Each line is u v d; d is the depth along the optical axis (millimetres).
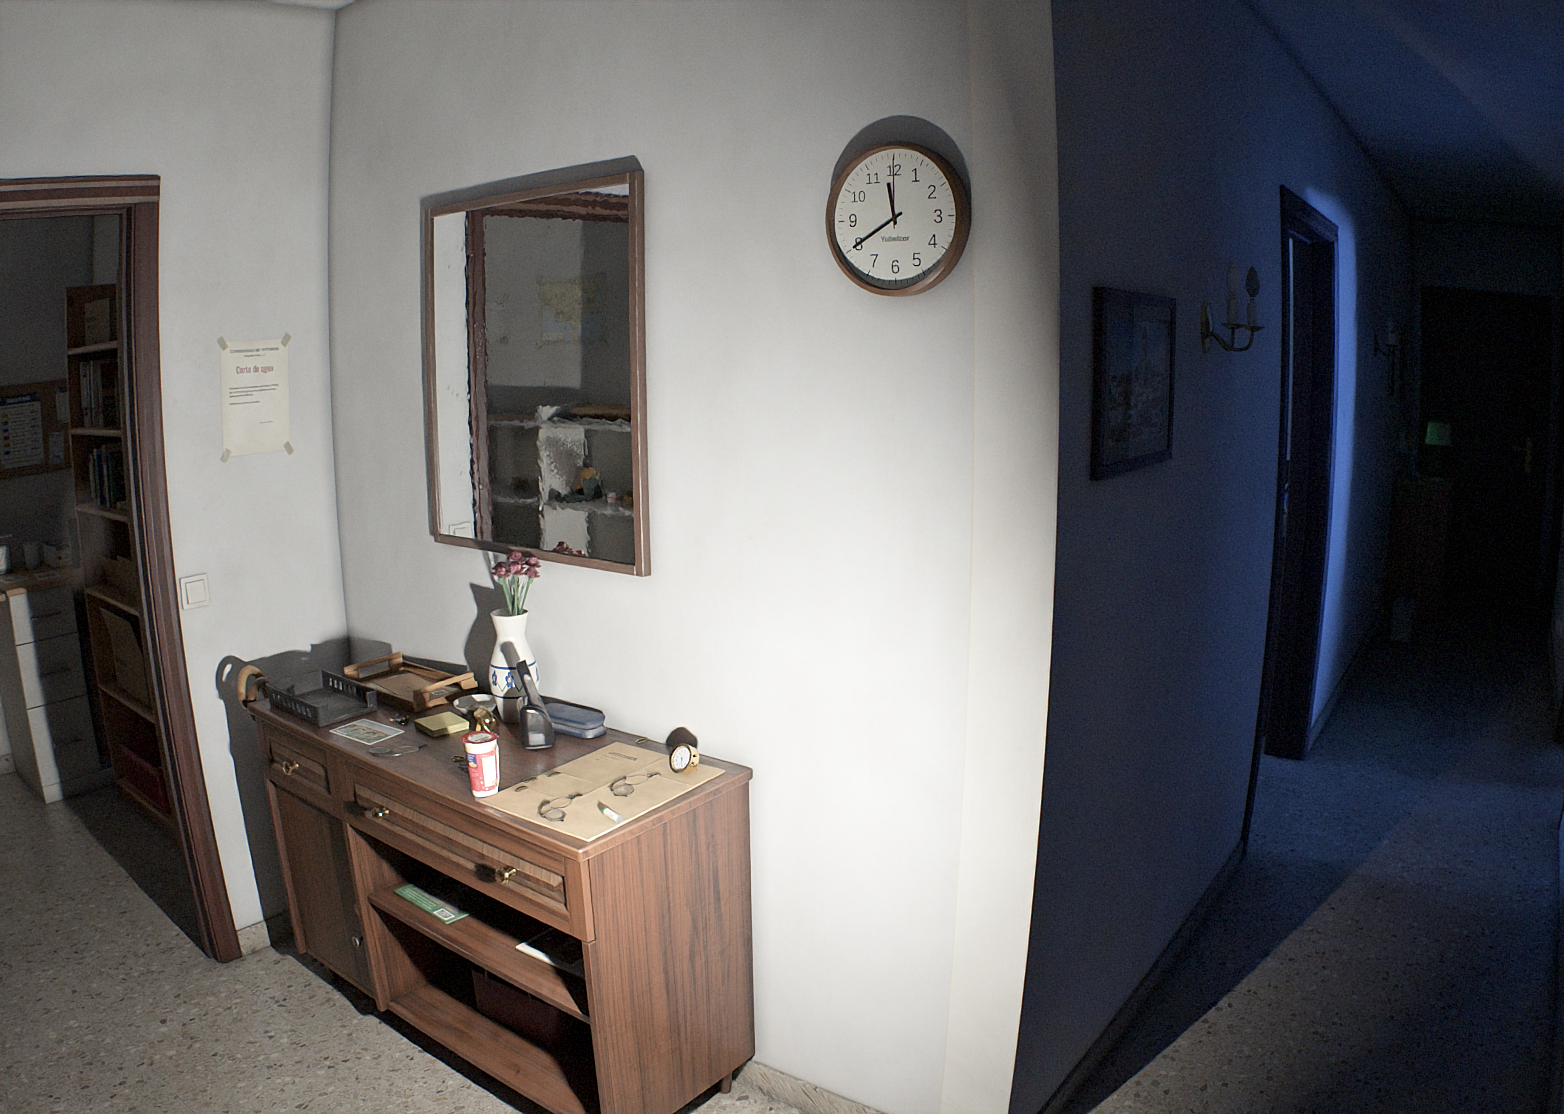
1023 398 1738
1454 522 6875
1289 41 2964
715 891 2165
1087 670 1935
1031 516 1765
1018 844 1875
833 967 2171
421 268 2580
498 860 2003
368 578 2924
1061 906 2006
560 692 2511
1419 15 2454
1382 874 3168
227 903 2747
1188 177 2185
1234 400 2607
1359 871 3209
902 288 1793
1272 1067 2290
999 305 1733
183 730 2619
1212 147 2332
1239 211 2554
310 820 2498
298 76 2639
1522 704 4609
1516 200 5248
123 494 3431
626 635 2351
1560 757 3924
